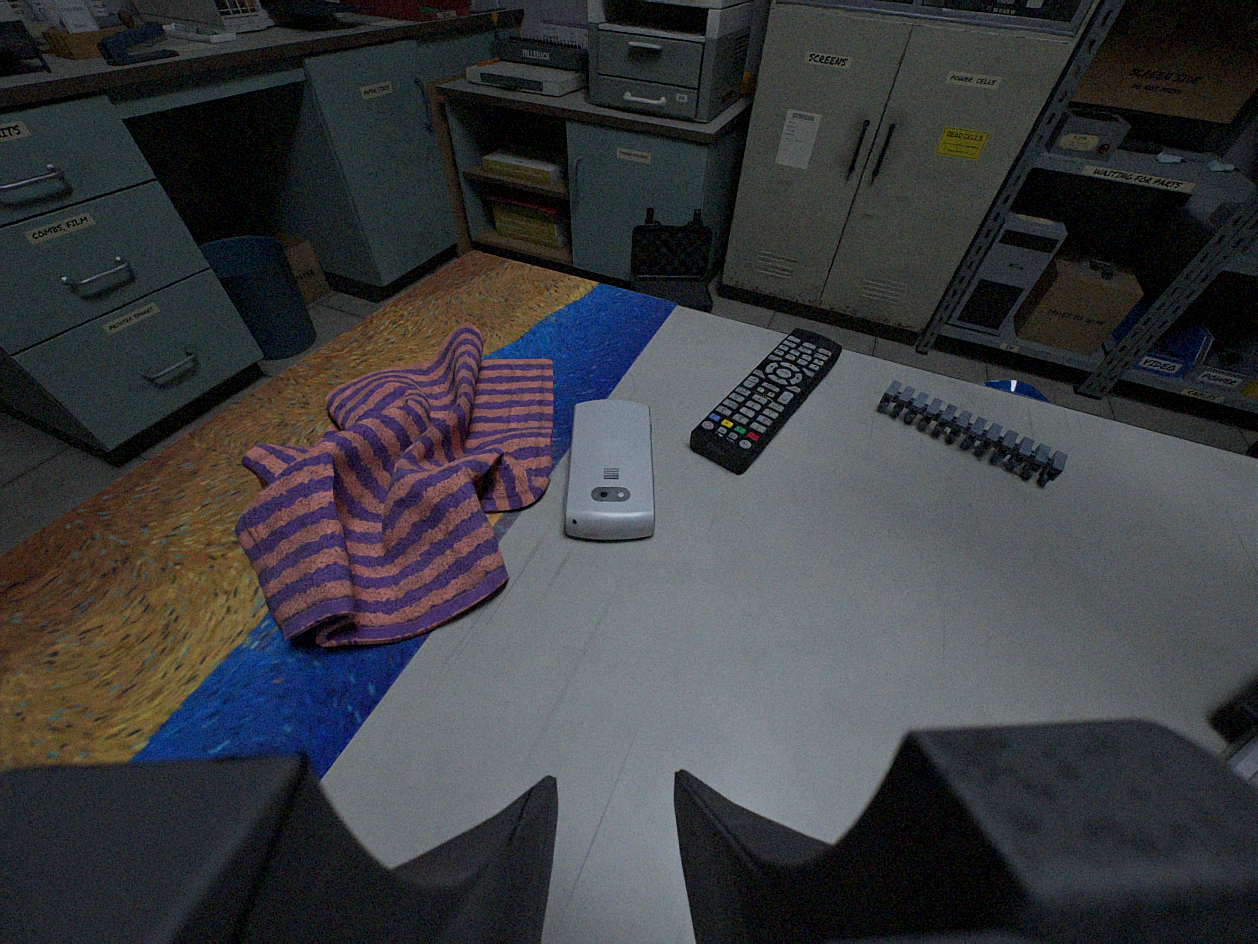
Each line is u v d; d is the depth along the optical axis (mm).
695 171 1581
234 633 281
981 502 378
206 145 1693
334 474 301
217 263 1562
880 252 1680
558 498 359
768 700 272
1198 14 1275
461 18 1742
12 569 300
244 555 314
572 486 338
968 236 1552
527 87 1688
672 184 1635
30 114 935
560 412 420
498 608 300
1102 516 374
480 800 235
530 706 264
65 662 266
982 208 1491
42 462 1305
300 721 253
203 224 1795
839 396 456
